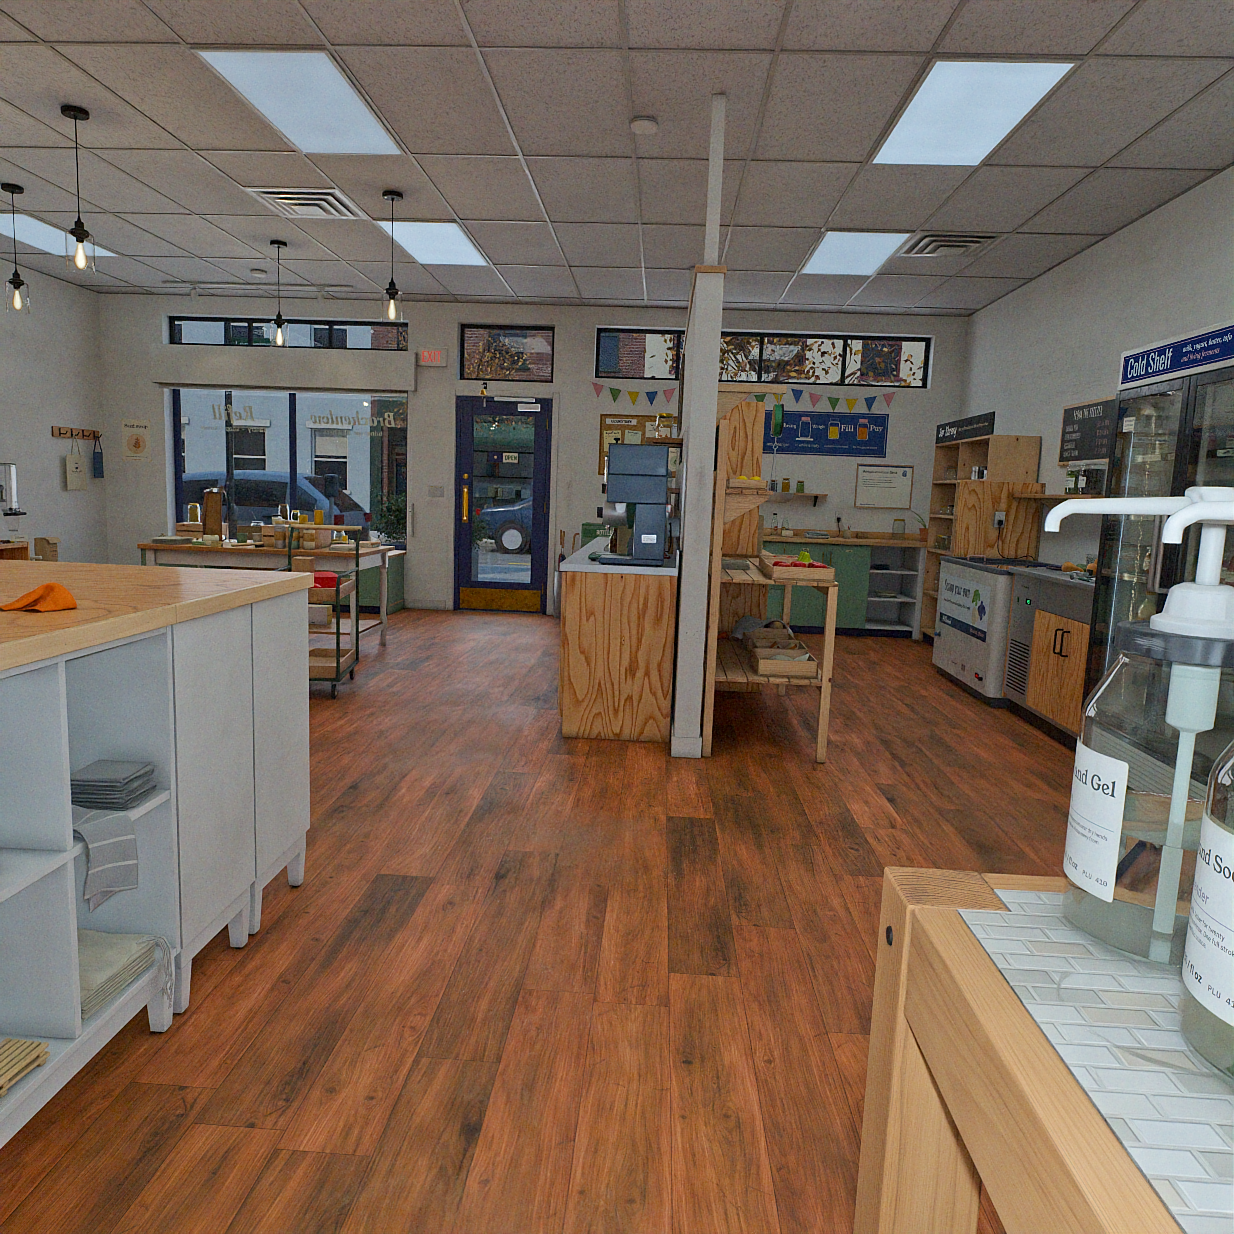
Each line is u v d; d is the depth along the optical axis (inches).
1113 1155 19.55
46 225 264.69
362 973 95.32
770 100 164.43
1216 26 133.41
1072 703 190.05
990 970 27.17
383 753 172.96
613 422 359.52
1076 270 255.84
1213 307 190.40
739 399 218.19
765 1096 78.18
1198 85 152.01
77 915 83.73
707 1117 75.26
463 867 122.76
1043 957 28.10
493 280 317.49
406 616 351.50
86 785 76.13
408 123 181.25
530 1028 86.76
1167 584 150.20
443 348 358.03
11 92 173.16
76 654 67.24
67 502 351.49
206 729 87.44
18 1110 63.60
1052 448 266.54
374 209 239.59
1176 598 28.27
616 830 138.26
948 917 30.56
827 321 349.99
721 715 212.84
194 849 86.14
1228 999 21.77
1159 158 184.23
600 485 363.38
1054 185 202.25
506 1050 83.22
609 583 184.44
